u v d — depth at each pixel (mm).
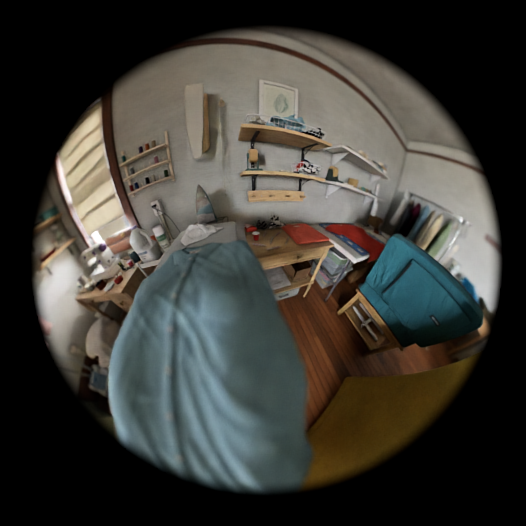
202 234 509
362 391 270
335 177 714
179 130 307
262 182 729
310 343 809
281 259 679
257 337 172
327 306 1099
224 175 620
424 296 199
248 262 334
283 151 598
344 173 793
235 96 251
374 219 1150
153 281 246
